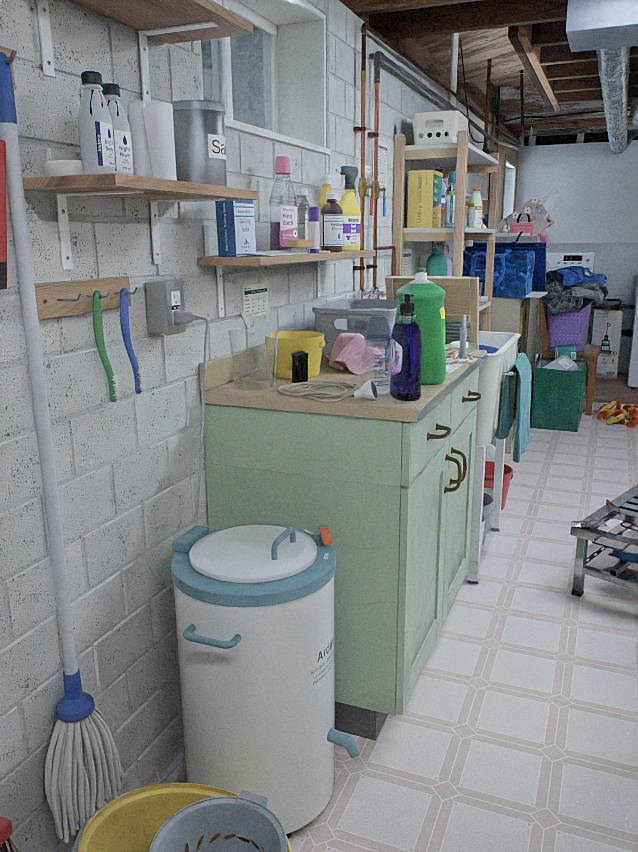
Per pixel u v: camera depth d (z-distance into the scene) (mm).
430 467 1810
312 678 1442
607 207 6478
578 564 2510
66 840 1322
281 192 1884
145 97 1448
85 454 1387
